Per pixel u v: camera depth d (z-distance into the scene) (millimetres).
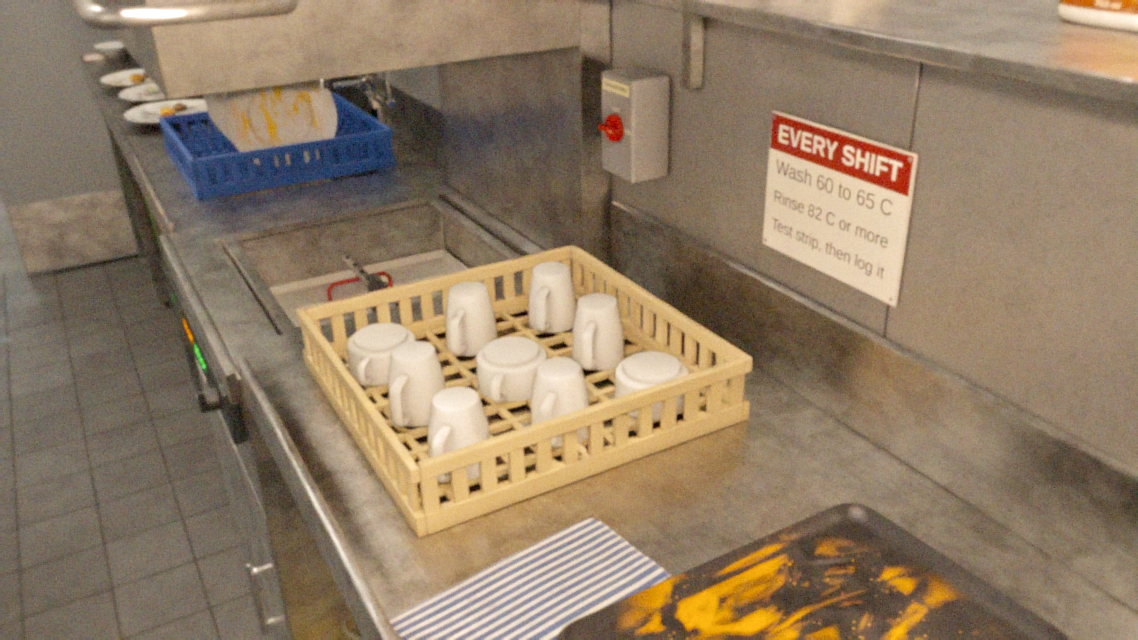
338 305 1484
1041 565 1052
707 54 1414
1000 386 1089
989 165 1030
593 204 1744
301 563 1696
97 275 4156
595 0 1587
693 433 1288
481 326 1481
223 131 2458
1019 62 616
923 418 1182
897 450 1237
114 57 3815
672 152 1557
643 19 1537
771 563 1045
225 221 2120
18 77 3841
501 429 1311
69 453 2901
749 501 1167
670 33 1482
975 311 1094
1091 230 944
